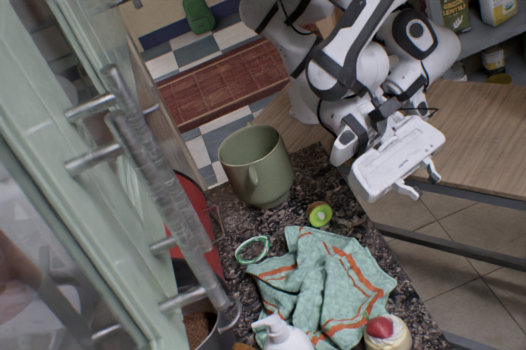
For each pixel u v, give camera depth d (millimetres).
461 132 1597
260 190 1434
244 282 1345
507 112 1599
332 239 1351
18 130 317
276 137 1486
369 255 1260
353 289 1234
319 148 1615
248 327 1250
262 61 3974
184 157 2606
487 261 2158
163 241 493
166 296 486
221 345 1164
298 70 1733
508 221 2409
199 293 441
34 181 329
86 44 632
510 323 2086
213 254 1372
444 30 1411
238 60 4086
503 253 2305
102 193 424
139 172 376
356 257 1270
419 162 1194
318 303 1179
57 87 427
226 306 453
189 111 3789
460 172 1491
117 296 384
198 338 1261
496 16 2475
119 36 908
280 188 1450
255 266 1307
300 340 1038
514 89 1659
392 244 2503
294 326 1140
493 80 2697
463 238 2414
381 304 1186
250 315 1272
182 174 1544
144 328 403
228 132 3487
